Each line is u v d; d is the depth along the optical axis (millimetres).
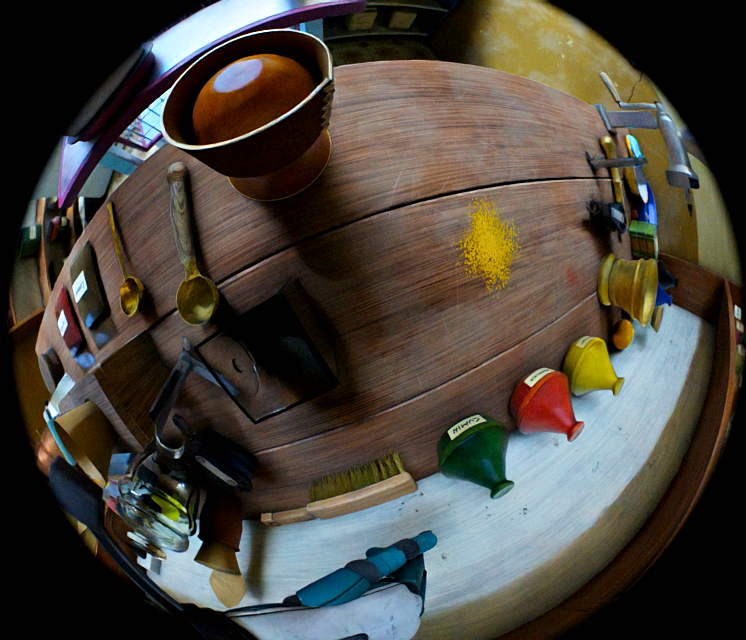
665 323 309
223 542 194
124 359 137
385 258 223
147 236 156
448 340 267
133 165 222
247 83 53
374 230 212
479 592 129
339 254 213
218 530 204
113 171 494
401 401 282
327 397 258
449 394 294
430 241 226
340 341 240
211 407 233
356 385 261
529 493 244
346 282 223
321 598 52
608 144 192
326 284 219
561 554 123
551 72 298
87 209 484
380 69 147
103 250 136
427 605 133
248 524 312
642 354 310
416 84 161
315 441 277
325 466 296
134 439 115
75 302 131
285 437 266
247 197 175
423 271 234
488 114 184
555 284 280
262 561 229
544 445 306
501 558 169
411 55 672
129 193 128
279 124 69
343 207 199
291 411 255
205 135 70
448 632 76
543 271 268
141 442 121
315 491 314
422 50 657
